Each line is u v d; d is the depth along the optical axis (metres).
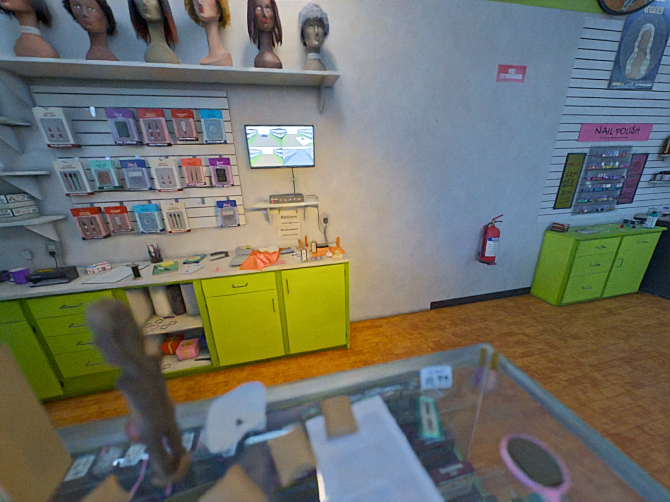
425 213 2.446
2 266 1.819
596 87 2.428
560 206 2.786
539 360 2.074
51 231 1.784
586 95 2.431
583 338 2.312
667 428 1.526
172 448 0.534
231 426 0.639
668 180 2.873
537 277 2.998
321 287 1.964
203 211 1.981
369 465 0.547
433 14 1.923
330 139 2.041
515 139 2.410
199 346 2.159
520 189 2.604
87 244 1.894
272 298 1.901
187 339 2.298
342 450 0.578
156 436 0.487
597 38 2.274
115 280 1.648
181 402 1.797
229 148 1.884
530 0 2.045
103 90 1.623
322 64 1.718
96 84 1.622
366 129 2.079
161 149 1.792
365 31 1.859
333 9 1.775
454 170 2.371
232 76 1.642
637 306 2.782
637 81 2.500
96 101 1.633
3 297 1.492
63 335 1.653
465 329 2.488
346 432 0.606
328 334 2.119
